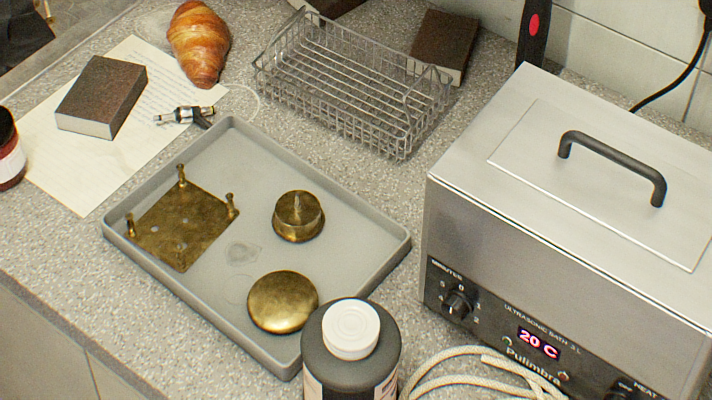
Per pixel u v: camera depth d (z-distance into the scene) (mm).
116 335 1010
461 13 1372
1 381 1533
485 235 902
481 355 1004
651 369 863
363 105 1249
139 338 1008
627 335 857
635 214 872
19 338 1334
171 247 1081
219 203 1126
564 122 949
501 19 1332
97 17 1351
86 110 1190
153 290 1049
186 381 976
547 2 1150
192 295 1014
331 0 1349
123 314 1027
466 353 1002
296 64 1286
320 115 1202
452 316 975
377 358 887
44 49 1304
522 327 944
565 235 858
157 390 970
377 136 1198
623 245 852
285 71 1274
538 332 933
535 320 926
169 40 1284
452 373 989
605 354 890
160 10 1369
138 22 1350
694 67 1187
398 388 976
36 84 1261
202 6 1322
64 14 1609
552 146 927
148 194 1132
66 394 1345
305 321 1012
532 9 1159
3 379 1518
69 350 1224
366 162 1182
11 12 1596
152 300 1040
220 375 981
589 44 1263
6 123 1105
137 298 1041
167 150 1188
